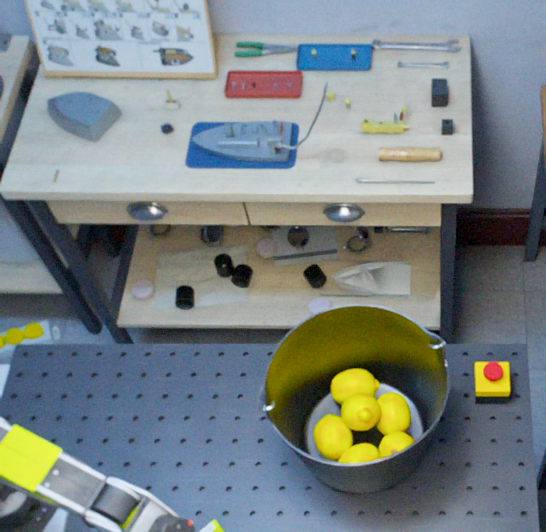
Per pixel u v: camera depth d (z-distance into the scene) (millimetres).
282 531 1614
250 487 1660
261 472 1675
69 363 1805
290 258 2639
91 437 1718
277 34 2244
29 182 1994
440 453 1692
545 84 2377
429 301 2554
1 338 2743
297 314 2536
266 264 2630
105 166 2017
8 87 2152
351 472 1484
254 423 1730
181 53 2127
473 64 2322
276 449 1700
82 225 2714
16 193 1988
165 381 1781
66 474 1248
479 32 2233
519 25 2213
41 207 2075
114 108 2069
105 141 2058
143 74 2149
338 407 1741
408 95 2126
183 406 1751
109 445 1709
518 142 2568
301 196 1977
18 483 1217
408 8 2174
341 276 2601
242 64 2188
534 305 2844
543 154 2488
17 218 2298
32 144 2054
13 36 2246
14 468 1221
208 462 1688
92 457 1696
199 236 2687
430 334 1569
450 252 2197
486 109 2458
